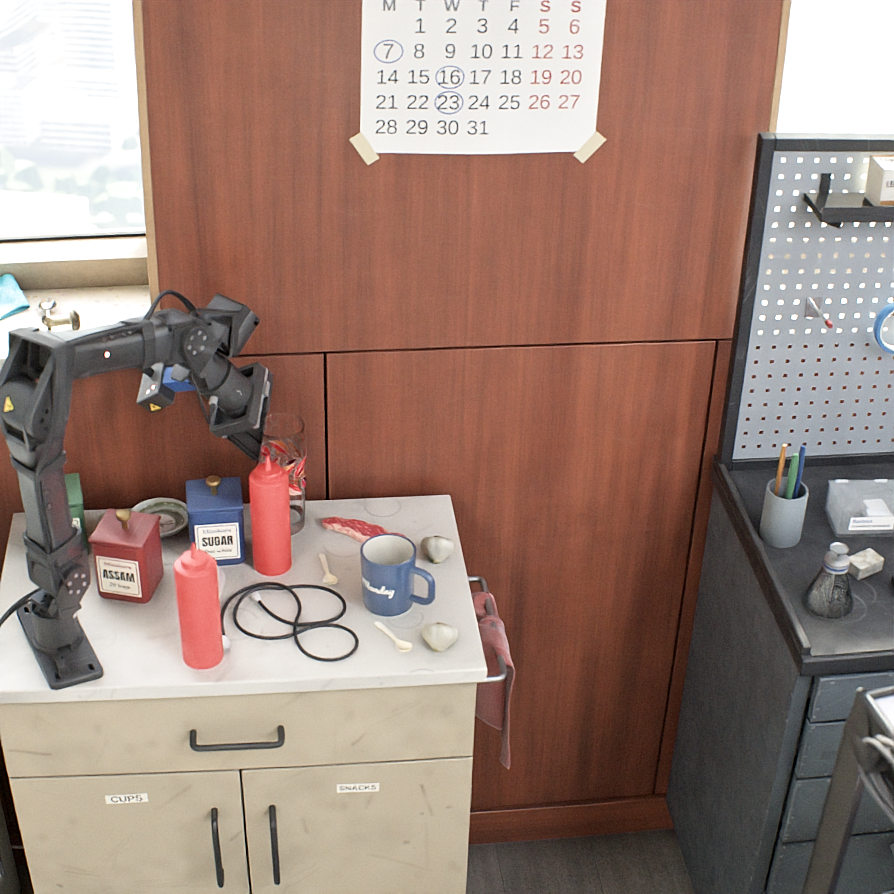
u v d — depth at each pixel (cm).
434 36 206.2
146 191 213.0
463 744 216.3
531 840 290.0
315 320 227.3
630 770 284.5
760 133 215.0
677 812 275.0
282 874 226.5
